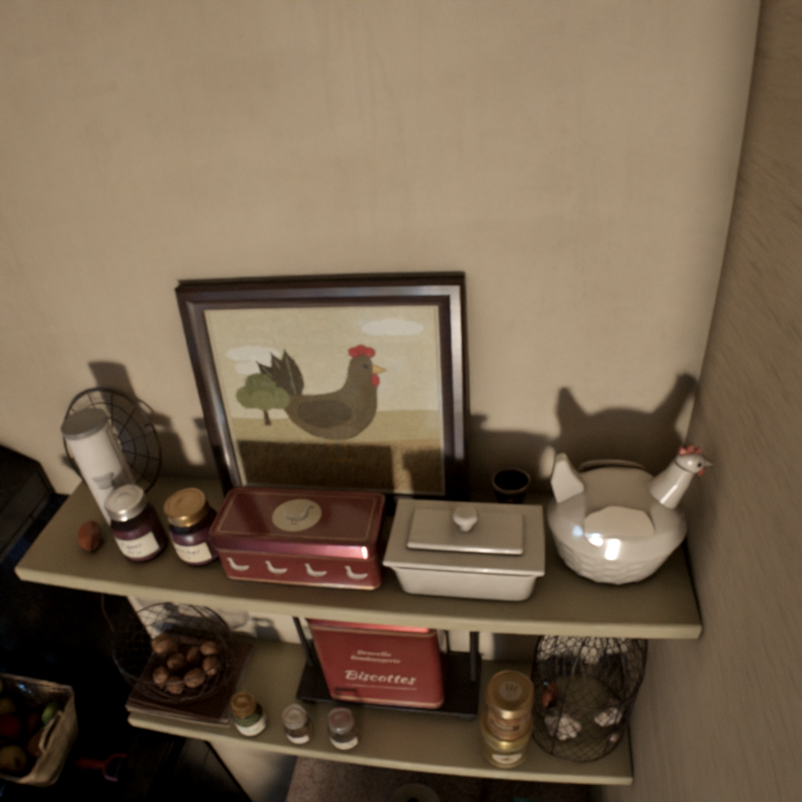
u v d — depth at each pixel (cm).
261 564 66.6
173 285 67.3
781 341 43.1
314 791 121.9
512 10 46.7
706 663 56.4
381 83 51.8
